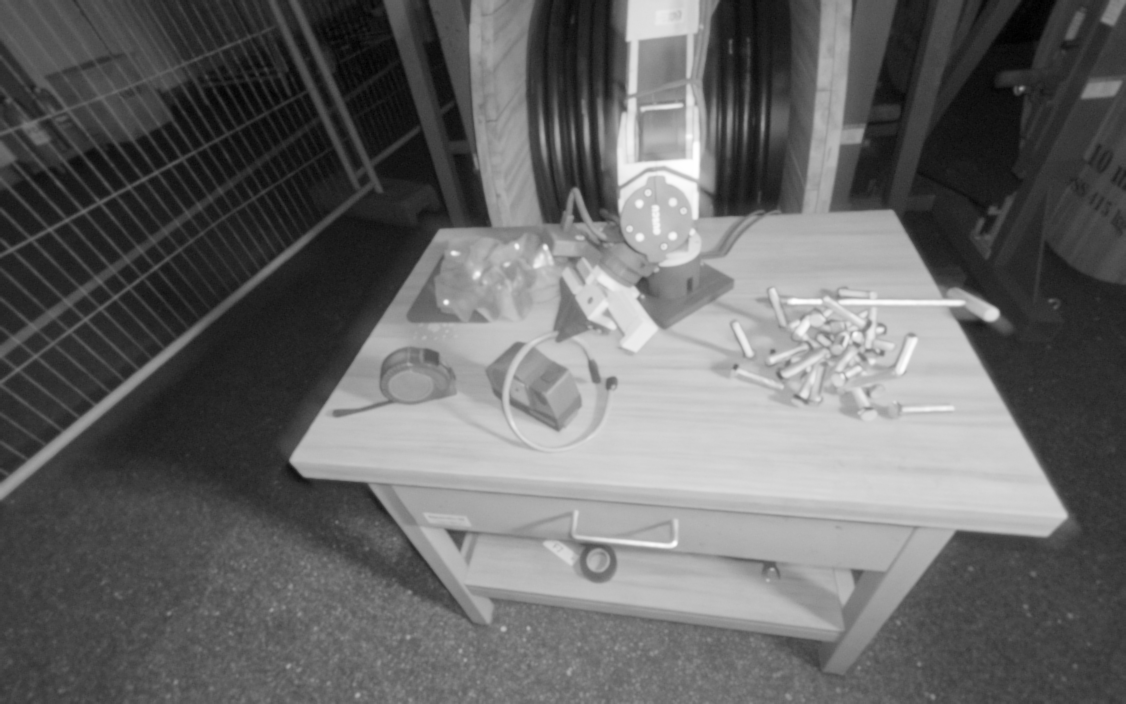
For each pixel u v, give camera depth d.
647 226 0.440
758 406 0.605
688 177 0.437
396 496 0.760
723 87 1.095
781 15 1.117
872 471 0.524
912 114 1.289
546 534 0.741
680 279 0.727
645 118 0.474
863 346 0.587
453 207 1.738
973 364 0.604
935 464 0.520
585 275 0.526
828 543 0.625
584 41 1.156
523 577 0.979
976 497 0.489
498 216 1.121
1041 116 1.399
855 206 2.079
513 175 1.136
